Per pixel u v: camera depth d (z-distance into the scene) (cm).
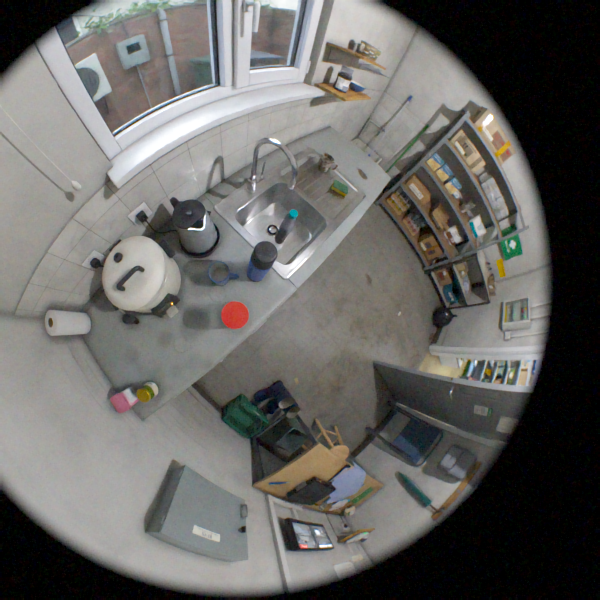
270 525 33.8
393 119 97.2
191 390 129.5
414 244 162.6
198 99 39.8
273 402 138.2
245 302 73.8
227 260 76.8
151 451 50.2
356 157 92.0
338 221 81.0
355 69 42.1
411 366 145.6
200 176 70.5
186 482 39.4
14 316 32.6
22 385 22.2
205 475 56.4
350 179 86.9
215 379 147.0
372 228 175.9
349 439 131.5
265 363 150.1
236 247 77.8
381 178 89.6
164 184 59.8
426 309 158.7
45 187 24.3
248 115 54.1
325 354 151.3
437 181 86.3
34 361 33.2
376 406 138.5
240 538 18.5
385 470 70.4
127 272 51.2
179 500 28.8
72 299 61.3
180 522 19.0
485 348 53.1
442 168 75.3
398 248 172.6
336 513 50.5
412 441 71.3
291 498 57.1
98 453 30.2
